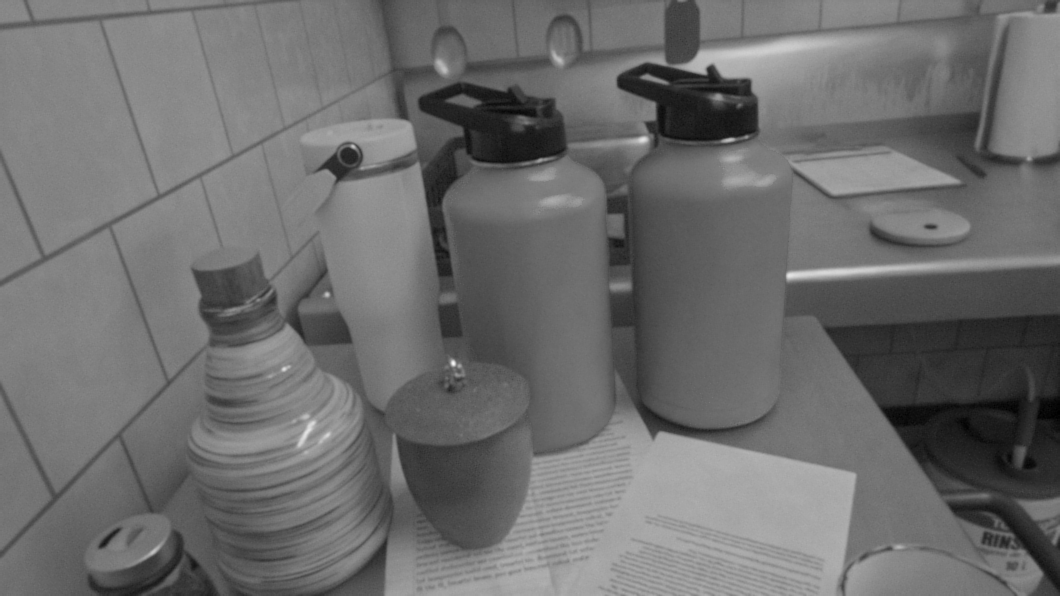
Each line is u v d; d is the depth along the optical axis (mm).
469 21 1441
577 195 479
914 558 310
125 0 613
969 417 1330
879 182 1193
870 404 576
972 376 1746
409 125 550
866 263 835
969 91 1428
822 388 603
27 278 488
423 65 1483
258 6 869
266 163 864
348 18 1210
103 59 580
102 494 547
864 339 1716
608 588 429
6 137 477
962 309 837
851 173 1255
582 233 486
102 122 574
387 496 486
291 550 424
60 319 515
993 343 1704
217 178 747
